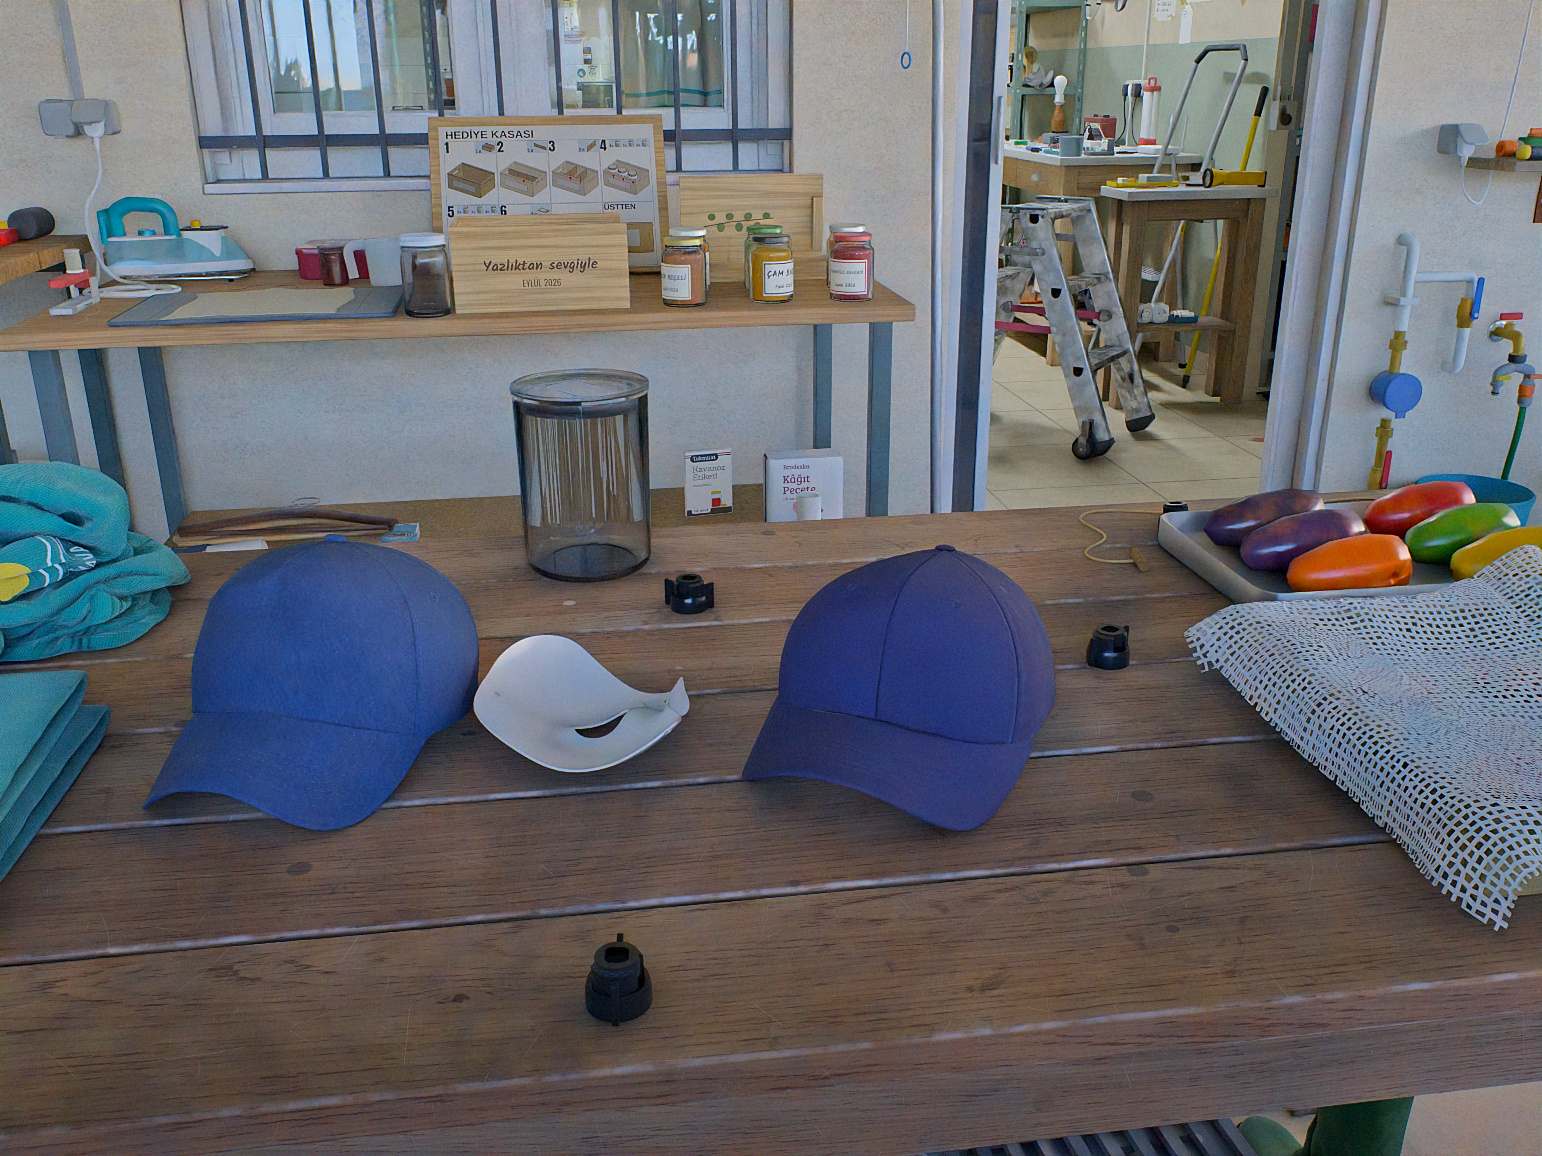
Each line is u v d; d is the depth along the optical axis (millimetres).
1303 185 3131
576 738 888
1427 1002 652
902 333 2990
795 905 714
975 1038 620
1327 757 849
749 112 2902
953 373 3058
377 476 2932
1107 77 6330
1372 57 2946
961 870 745
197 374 2804
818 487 2671
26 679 891
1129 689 961
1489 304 3168
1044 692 856
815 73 2773
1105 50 6335
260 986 654
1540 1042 735
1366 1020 650
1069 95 6813
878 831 784
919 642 813
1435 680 971
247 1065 602
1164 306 4900
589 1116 660
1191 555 1181
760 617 1095
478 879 740
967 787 792
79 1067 602
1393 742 777
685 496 2792
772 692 961
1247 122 5066
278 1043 615
